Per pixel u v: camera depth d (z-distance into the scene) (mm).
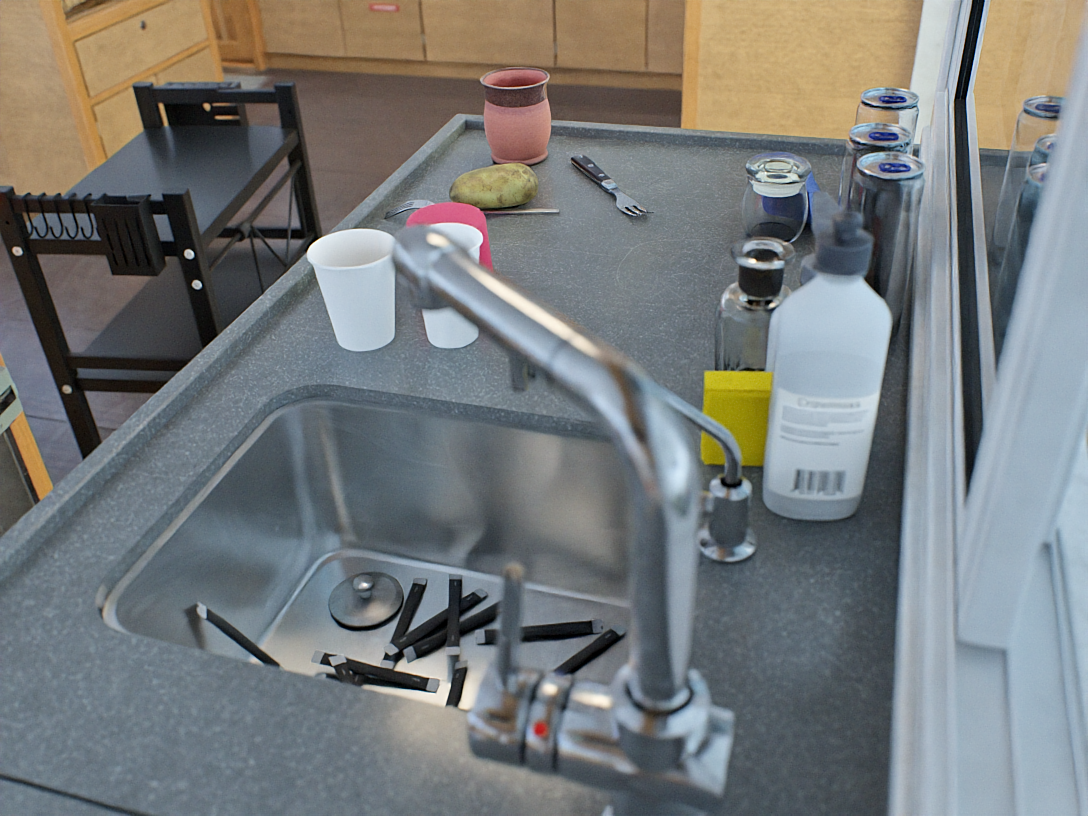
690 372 913
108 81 3236
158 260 1809
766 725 603
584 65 4410
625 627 916
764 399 762
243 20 4757
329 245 961
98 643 678
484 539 954
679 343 953
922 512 662
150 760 601
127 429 851
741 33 2578
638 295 1031
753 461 795
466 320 476
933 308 807
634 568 425
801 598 684
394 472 943
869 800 560
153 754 604
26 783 596
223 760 599
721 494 692
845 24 2495
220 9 4766
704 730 474
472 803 569
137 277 3160
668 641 438
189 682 647
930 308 835
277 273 2353
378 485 958
